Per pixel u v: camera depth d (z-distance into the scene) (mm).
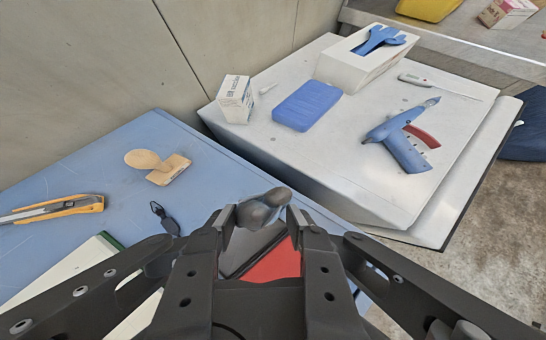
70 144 246
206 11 241
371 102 367
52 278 176
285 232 198
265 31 341
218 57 310
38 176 238
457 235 1011
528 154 1061
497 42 383
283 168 347
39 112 198
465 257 961
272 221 91
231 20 276
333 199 333
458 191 285
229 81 275
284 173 381
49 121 210
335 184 285
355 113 353
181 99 322
